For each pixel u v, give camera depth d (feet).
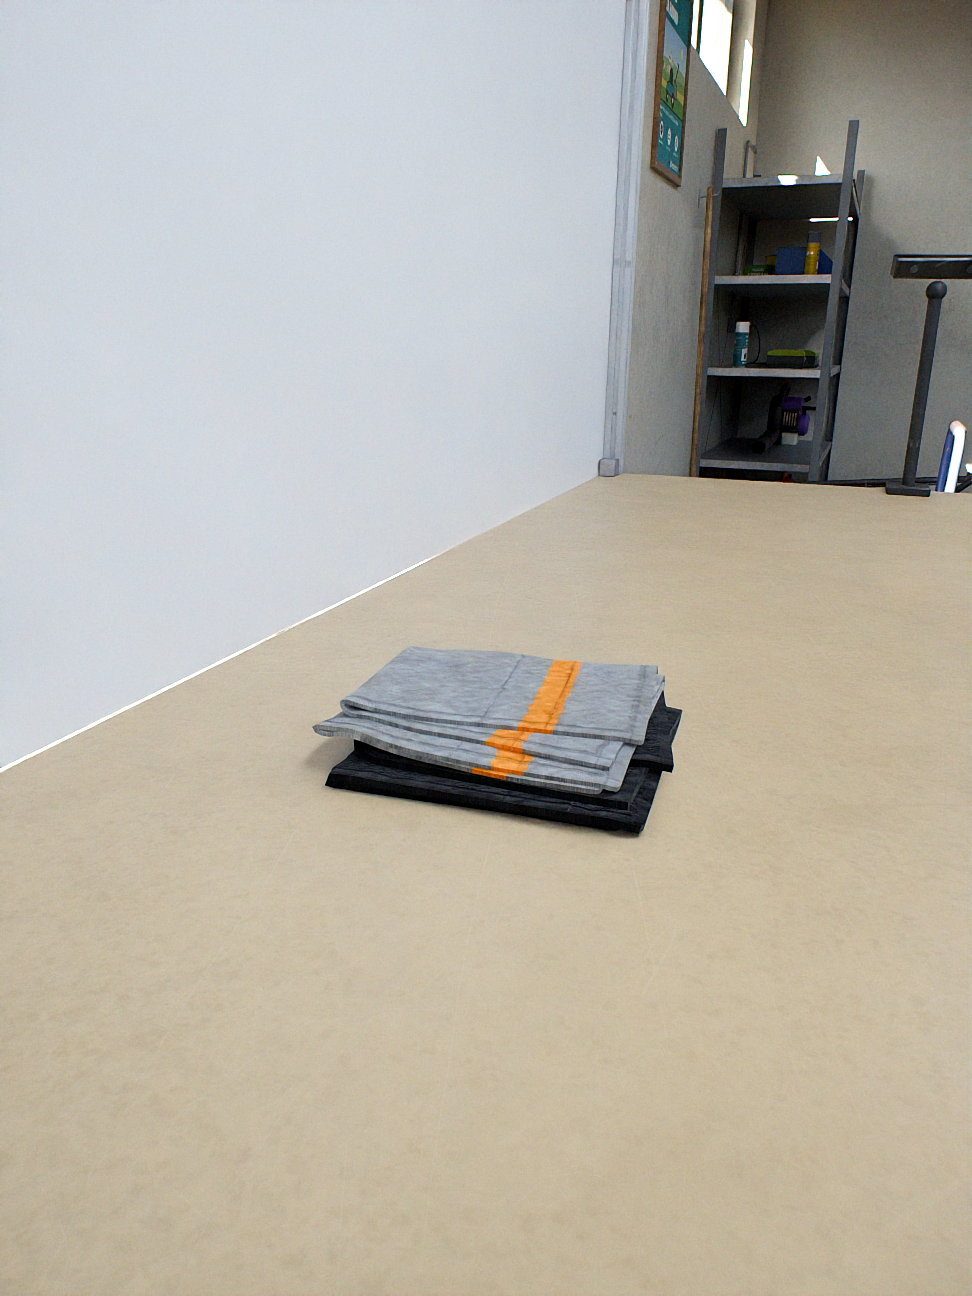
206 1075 0.943
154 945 1.143
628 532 3.685
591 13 4.148
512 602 2.671
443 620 2.490
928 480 10.802
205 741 1.723
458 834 1.410
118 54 1.656
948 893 1.275
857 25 14.892
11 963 1.107
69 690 1.725
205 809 1.475
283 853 1.352
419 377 2.951
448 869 1.317
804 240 15.970
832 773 1.629
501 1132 0.880
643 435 10.867
